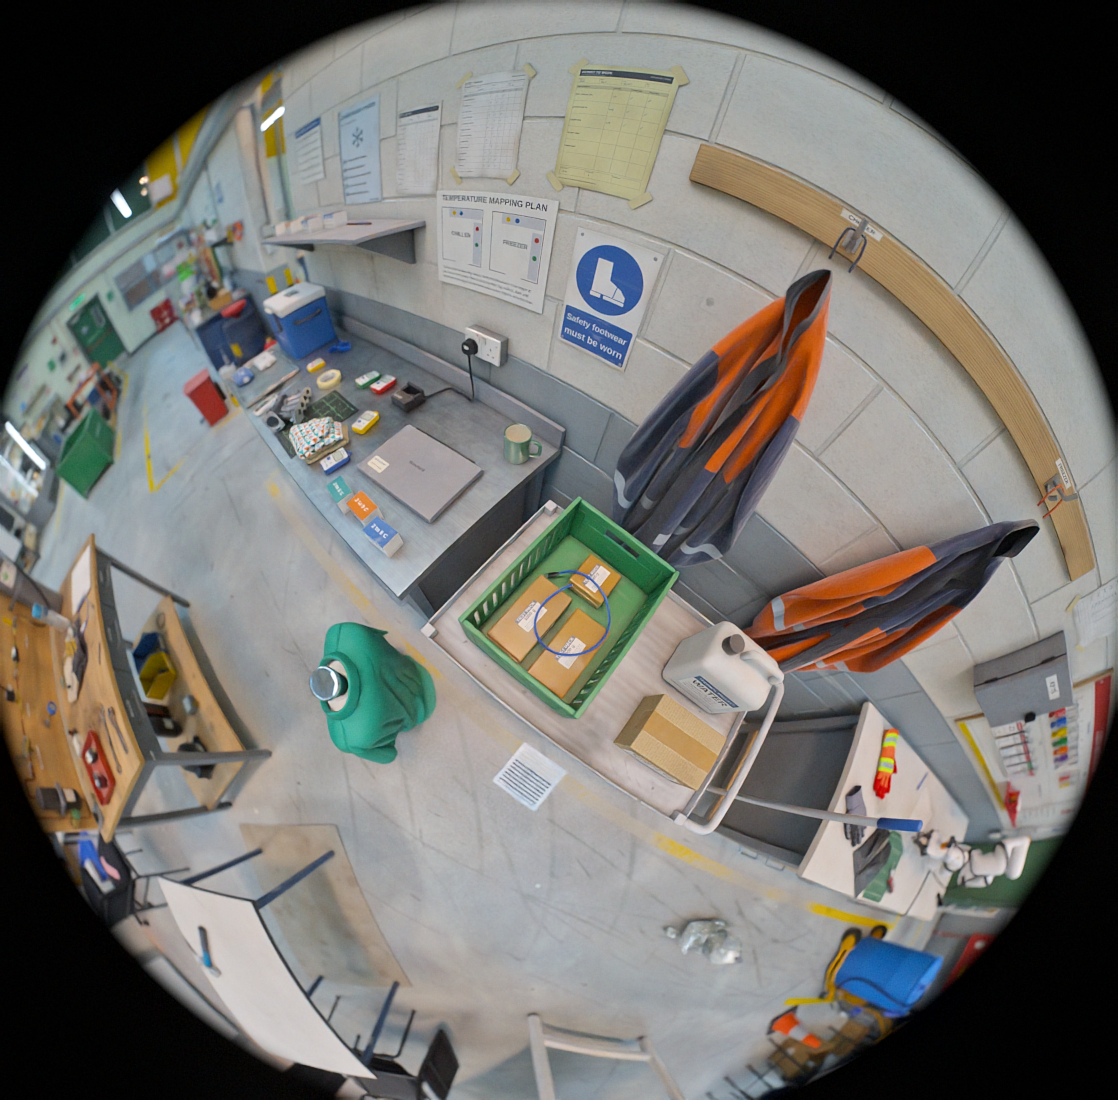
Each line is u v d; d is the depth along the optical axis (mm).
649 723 640
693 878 1203
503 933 987
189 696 970
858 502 530
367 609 1594
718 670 607
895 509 466
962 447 281
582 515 819
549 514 947
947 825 563
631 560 822
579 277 568
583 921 1062
